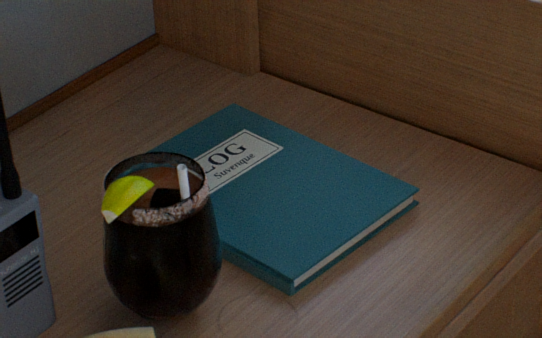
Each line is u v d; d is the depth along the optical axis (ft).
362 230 3.416
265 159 3.715
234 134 3.838
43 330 3.179
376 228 3.491
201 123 3.898
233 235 3.411
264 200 3.543
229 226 3.446
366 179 3.612
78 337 2.889
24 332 3.122
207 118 3.921
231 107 3.972
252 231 3.423
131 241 3.002
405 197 3.531
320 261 3.315
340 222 3.443
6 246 2.961
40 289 3.118
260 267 3.309
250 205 3.525
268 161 3.707
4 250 2.960
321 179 3.620
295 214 3.482
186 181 2.942
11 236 2.964
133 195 2.940
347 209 3.493
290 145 3.776
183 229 2.995
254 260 3.333
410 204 3.580
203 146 3.788
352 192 3.560
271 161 3.707
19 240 2.991
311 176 3.634
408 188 3.567
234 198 3.556
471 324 3.471
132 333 2.920
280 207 3.512
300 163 3.693
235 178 3.639
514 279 3.628
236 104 3.987
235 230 3.430
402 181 3.597
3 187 2.973
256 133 3.838
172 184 3.118
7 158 2.932
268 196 3.558
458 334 3.418
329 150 3.745
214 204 3.535
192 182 3.122
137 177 3.009
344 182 3.603
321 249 3.346
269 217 3.474
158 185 3.116
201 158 3.732
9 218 2.944
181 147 3.788
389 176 3.620
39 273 3.091
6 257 2.974
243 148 3.769
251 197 3.557
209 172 3.668
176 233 2.991
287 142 3.790
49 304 3.164
